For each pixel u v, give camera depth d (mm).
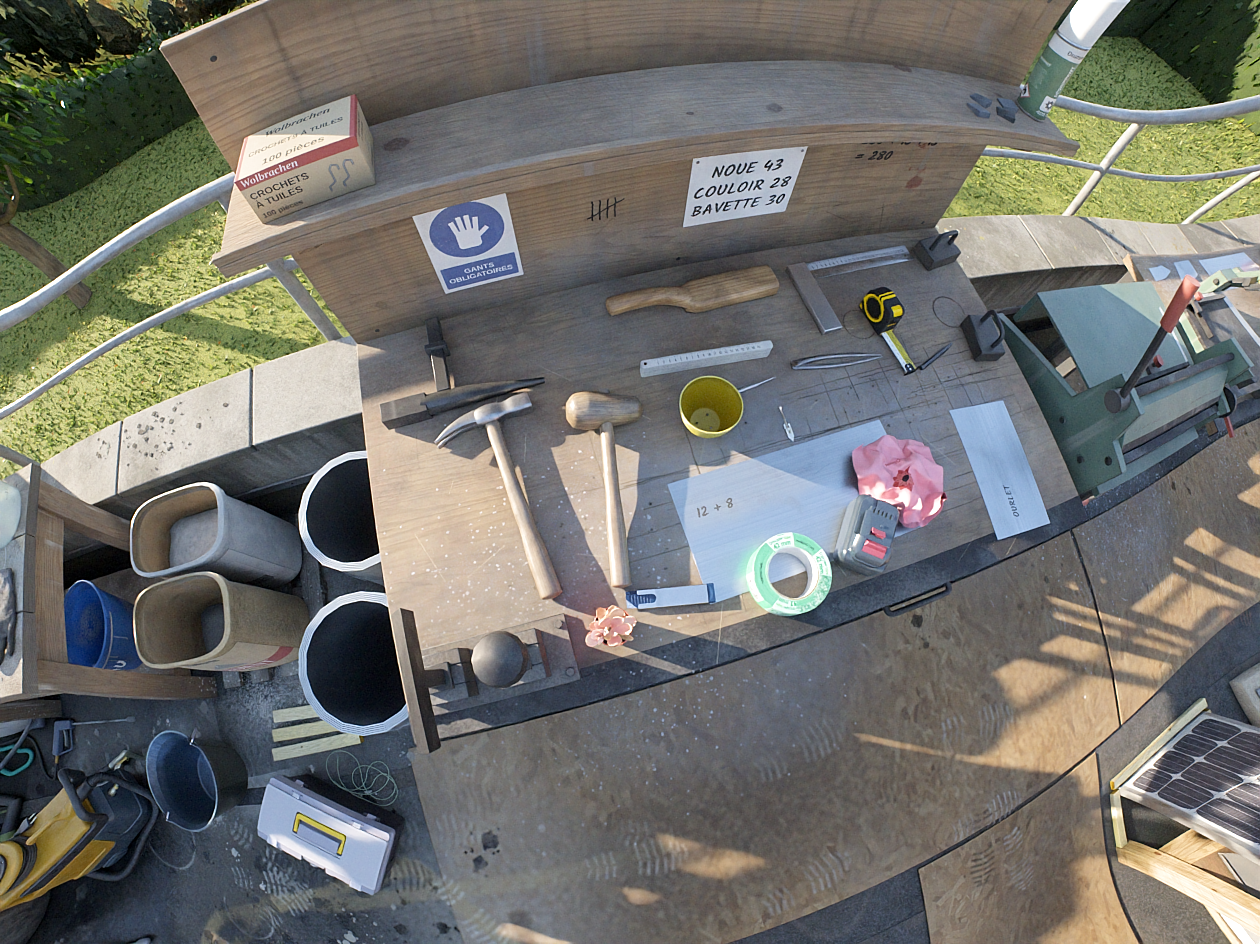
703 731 1505
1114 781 1362
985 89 634
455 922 1316
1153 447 841
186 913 1219
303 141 460
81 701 1445
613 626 732
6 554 792
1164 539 1680
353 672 1220
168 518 1321
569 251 887
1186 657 1508
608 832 1411
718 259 1006
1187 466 1793
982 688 1529
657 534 834
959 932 1249
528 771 1464
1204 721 1368
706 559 821
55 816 995
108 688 1013
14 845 964
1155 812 1320
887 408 908
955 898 1300
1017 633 1584
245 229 510
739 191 845
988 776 1435
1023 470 873
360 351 937
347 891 1328
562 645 772
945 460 878
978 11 508
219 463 1273
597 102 567
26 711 1258
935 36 570
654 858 1386
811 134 557
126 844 1250
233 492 1473
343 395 1298
